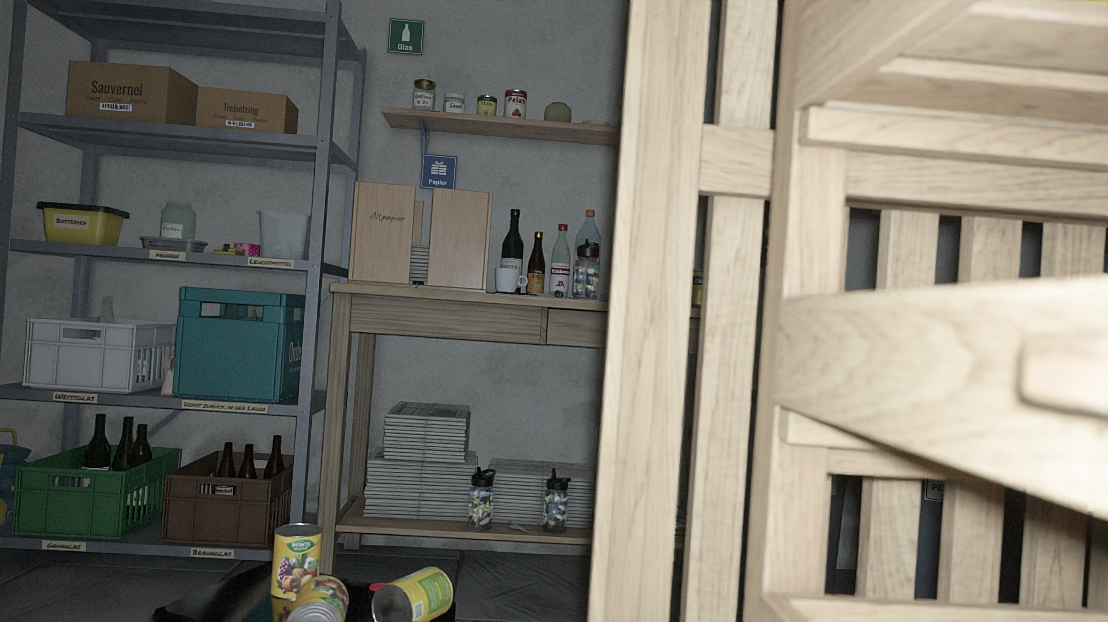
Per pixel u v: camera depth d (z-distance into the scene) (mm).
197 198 2554
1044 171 558
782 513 523
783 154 543
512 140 2614
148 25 2339
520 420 2612
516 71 2617
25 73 2523
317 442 2575
